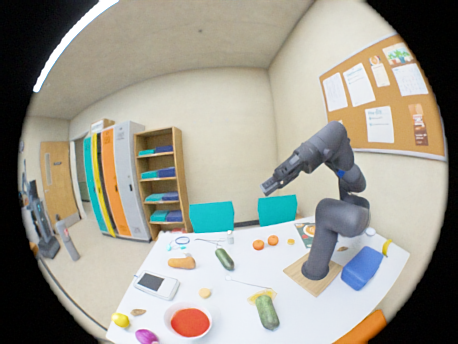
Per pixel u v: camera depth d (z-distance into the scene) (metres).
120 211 1.482
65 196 1.313
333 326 0.110
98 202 1.417
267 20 0.752
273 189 0.346
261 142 2.003
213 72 1.772
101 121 1.323
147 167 1.822
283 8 0.518
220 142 1.945
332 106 0.779
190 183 1.983
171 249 0.617
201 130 1.894
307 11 0.450
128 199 1.476
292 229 0.750
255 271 0.465
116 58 0.827
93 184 1.370
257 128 1.968
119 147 1.370
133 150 1.489
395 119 0.276
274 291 0.345
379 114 0.384
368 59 0.279
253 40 1.141
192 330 0.176
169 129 1.596
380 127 0.402
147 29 0.624
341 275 0.293
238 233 0.783
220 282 0.415
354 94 0.530
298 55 0.973
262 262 0.516
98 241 1.292
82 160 2.836
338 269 0.333
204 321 0.217
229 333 0.187
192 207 1.135
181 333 0.156
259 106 1.923
